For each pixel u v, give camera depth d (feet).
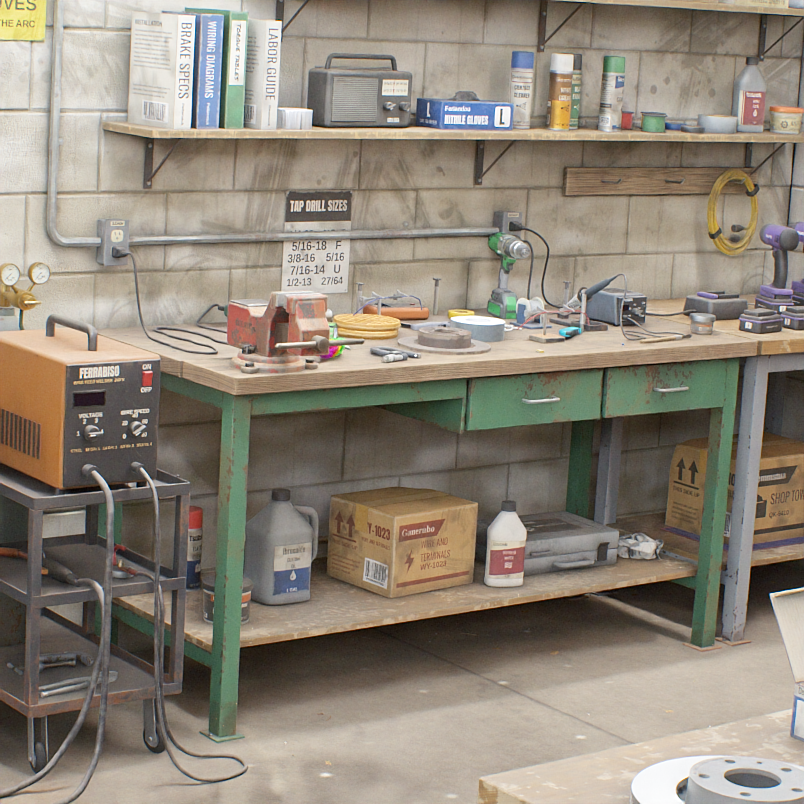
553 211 21.357
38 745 16.230
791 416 23.507
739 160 22.764
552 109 20.433
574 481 21.742
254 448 19.742
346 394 17.456
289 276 19.618
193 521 18.645
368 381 17.380
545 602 21.751
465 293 20.883
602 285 19.837
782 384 23.231
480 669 19.498
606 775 8.844
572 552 20.184
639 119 21.834
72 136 18.076
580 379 18.872
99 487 16.540
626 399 19.242
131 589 16.372
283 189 19.436
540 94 20.995
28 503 15.814
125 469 16.223
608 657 20.070
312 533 18.622
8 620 17.553
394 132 19.014
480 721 18.116
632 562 20.616
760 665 20.087
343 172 19.777
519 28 20.699
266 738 17.403
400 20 19.854
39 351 16.105
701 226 22.606
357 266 20.070
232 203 19.133
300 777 16.599
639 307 20.392
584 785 8.717
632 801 8.498
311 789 16.366
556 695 18.901
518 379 18.448
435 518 19.132
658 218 22.221
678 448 21.965
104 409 16.022
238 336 17.199
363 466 20.521
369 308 19.819
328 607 18.555
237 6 18.797
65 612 18.857
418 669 19.393
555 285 21.543
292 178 19.459
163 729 16.239
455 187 20.589
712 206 22.293
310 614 18.320
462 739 17.657
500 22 20.550
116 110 18.286
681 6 20.678
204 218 18.989
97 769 16.492
